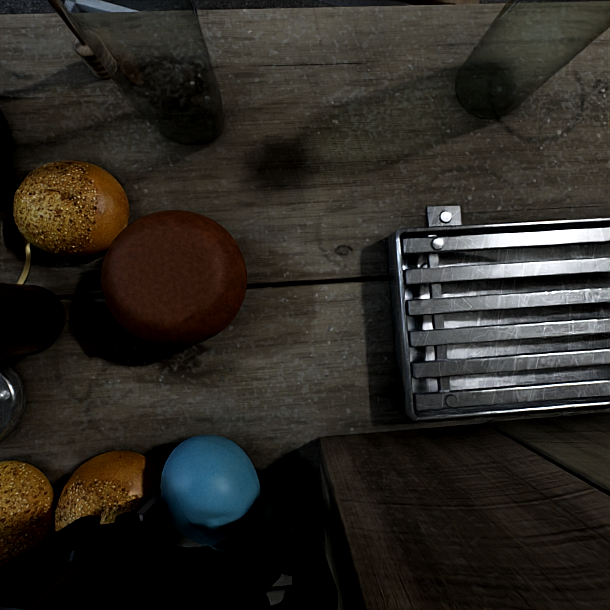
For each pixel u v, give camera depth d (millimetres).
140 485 226
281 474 255
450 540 137
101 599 84
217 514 196
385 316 264
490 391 238
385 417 260
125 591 88
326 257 264
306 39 273
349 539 141
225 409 255
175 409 254
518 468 190
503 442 224
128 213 250
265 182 265
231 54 269
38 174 225
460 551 131
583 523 142
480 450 215
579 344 265
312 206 266
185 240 199
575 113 280
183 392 254
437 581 117
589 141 279
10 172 257
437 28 278
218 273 200
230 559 141
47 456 248
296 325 261
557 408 241
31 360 251
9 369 245
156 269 197
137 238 197
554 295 244
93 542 170
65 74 263
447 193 271
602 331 244
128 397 253
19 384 245
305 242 264
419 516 153
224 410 255
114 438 251
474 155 274
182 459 207
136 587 90
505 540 135
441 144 273
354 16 276
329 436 254
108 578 93
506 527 142
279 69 271
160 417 253
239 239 262
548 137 278
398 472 194
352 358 261
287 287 263
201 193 263
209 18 270
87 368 252
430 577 119
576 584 113
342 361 261
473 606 107
